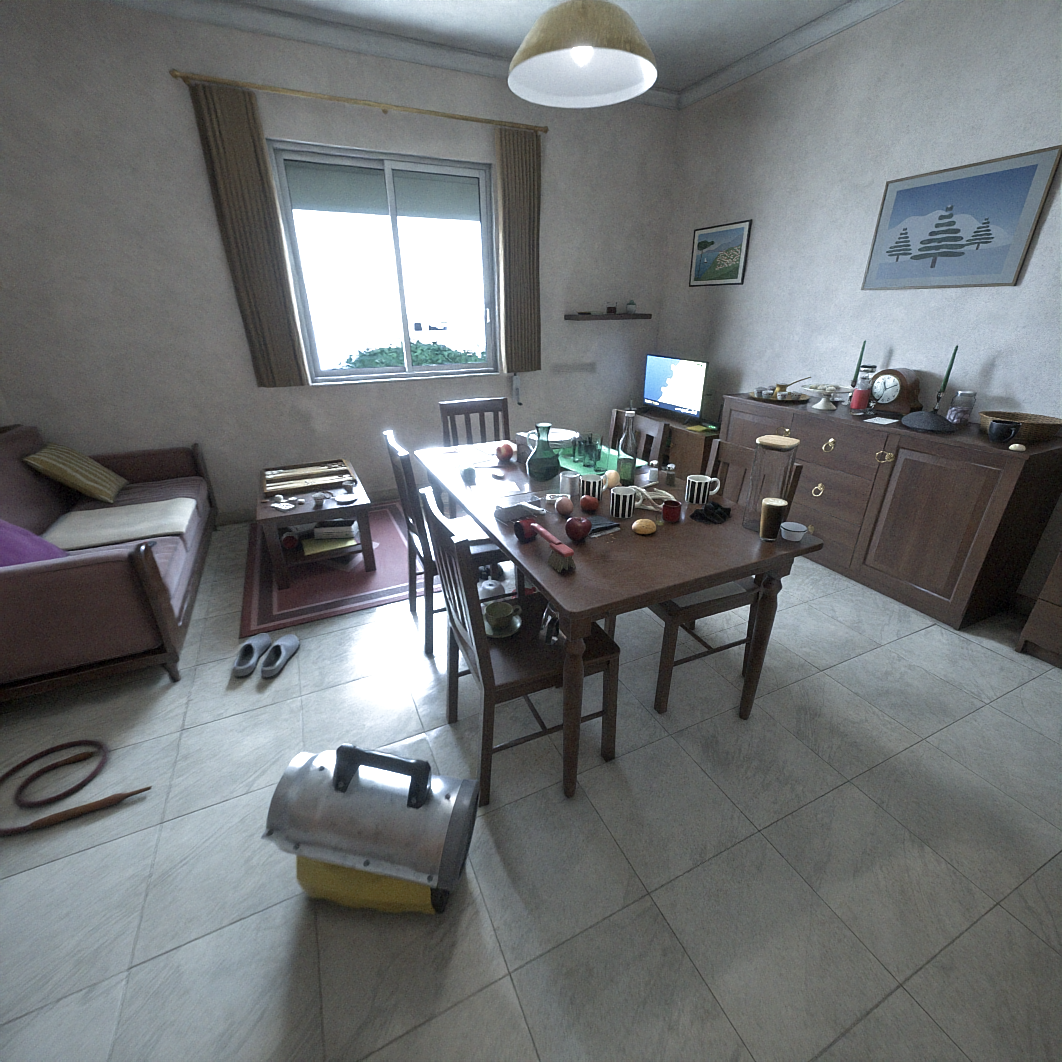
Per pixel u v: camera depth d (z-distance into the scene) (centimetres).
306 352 345.9
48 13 245.2
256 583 282.0
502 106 338.1
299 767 126.9
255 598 267.6
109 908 132.2
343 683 208.3
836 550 284.8
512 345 390.8
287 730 185.6
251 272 305.4
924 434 233.8
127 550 189.0
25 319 279.1
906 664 217.5
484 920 128.4
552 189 370.7
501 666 148.0
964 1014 112.0
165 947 124.0
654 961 120.4
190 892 135.3
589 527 152.9
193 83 273.5
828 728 185.2
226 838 148.6
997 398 246.3
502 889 135.1
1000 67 226.0
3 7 239.2
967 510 225.2
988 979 117.7
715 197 372.9
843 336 306.9
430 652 225.4
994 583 236.9
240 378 331.0
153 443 324.0
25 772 170.5
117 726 188.3
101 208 275.8
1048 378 229.0
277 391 342.7
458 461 217.7
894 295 278.3
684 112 384.9
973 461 219.8
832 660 219.9
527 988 115.9
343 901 127.4
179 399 321.2
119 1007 113.9
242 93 277.2
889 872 139.0
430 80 316.5
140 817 155.1
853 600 263.8
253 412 341.2
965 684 206.2
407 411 384.6
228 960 121.4
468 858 142.6
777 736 181.8
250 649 227.3
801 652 225.0
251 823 152.7
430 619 218.9
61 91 255.3
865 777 166.3
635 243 413.7
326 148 310.8
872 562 268.0
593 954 121.7
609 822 152.1
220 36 271.5
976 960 120.9
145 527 244.4
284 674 213.6
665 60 328.9
